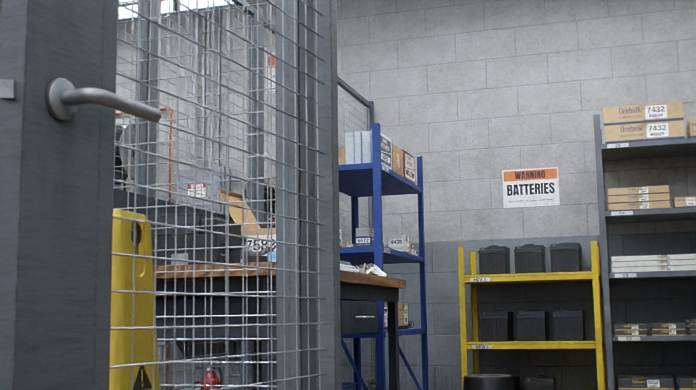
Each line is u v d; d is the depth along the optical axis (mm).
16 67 1027
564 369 5491
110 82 1165
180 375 6279
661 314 5361
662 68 5548
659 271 4984
